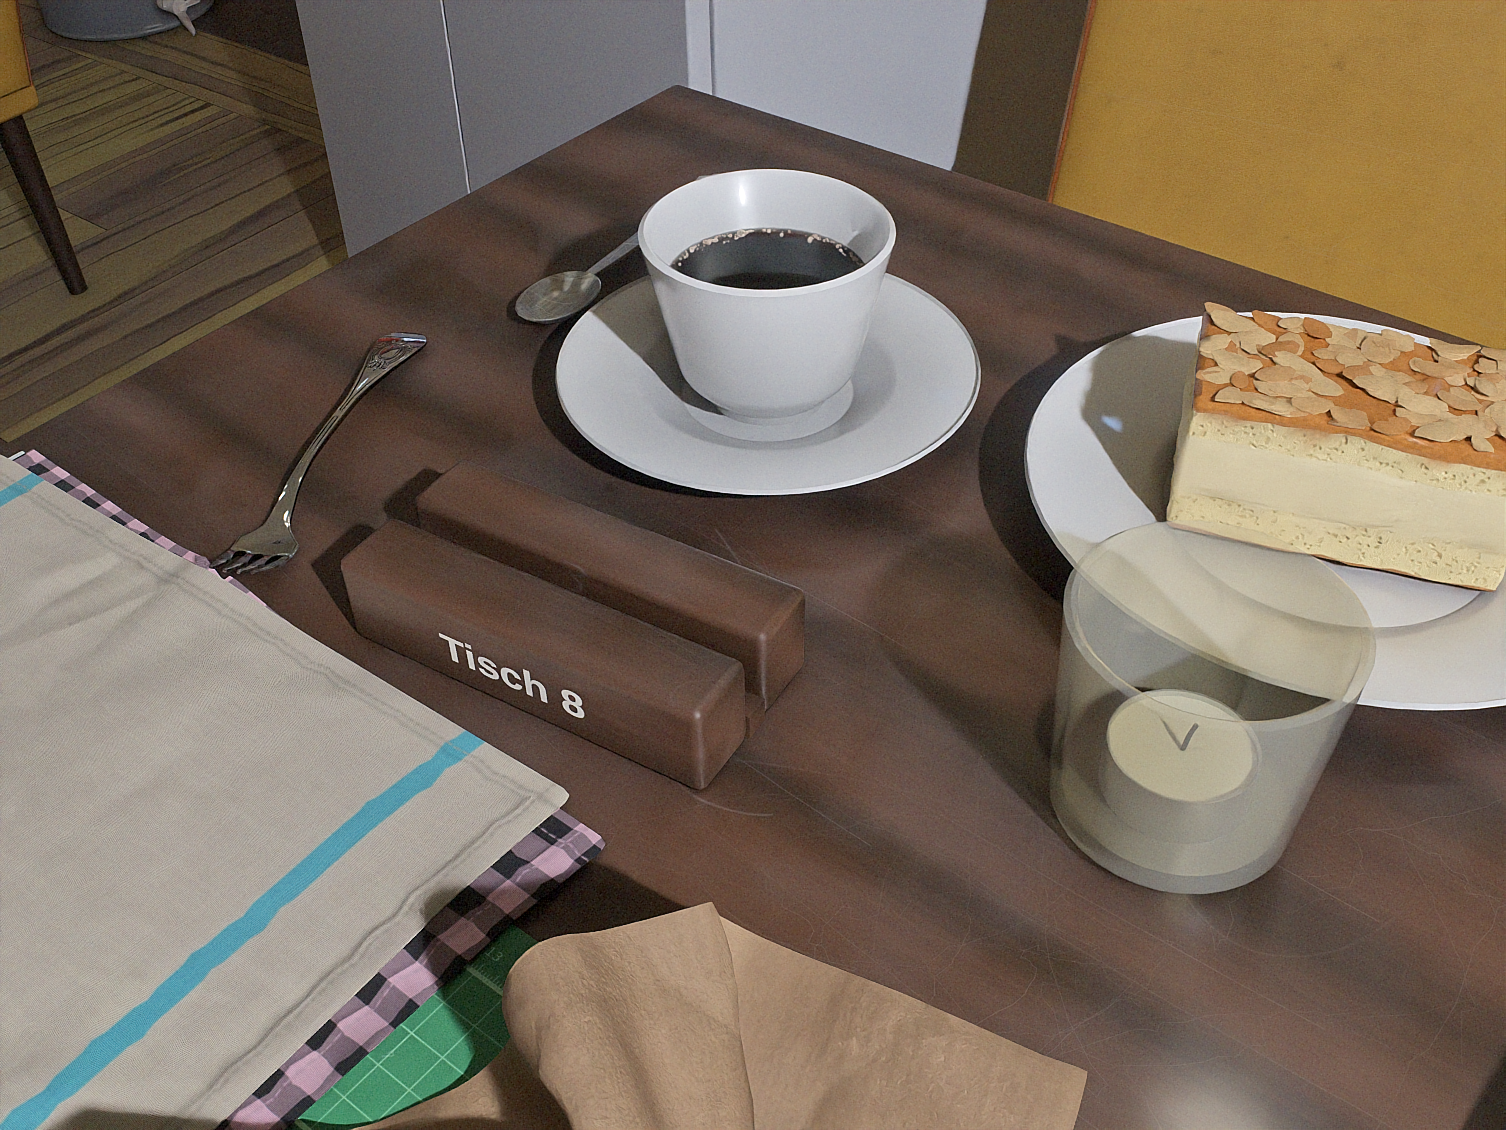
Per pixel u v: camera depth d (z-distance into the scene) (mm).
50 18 2708
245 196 2230
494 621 396
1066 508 447
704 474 465
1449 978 343
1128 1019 337
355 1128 314
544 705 402
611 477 490
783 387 476
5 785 386
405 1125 313
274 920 354
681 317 466
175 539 470
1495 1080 324
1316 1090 323
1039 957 350
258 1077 323
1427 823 377
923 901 363
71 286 2016
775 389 476
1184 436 432
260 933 351
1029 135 1261
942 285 577
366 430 512
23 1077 323
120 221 2180
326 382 534
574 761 398
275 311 571
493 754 398
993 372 532
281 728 401
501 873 366
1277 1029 334
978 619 437
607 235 610
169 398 528
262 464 498
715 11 1007
